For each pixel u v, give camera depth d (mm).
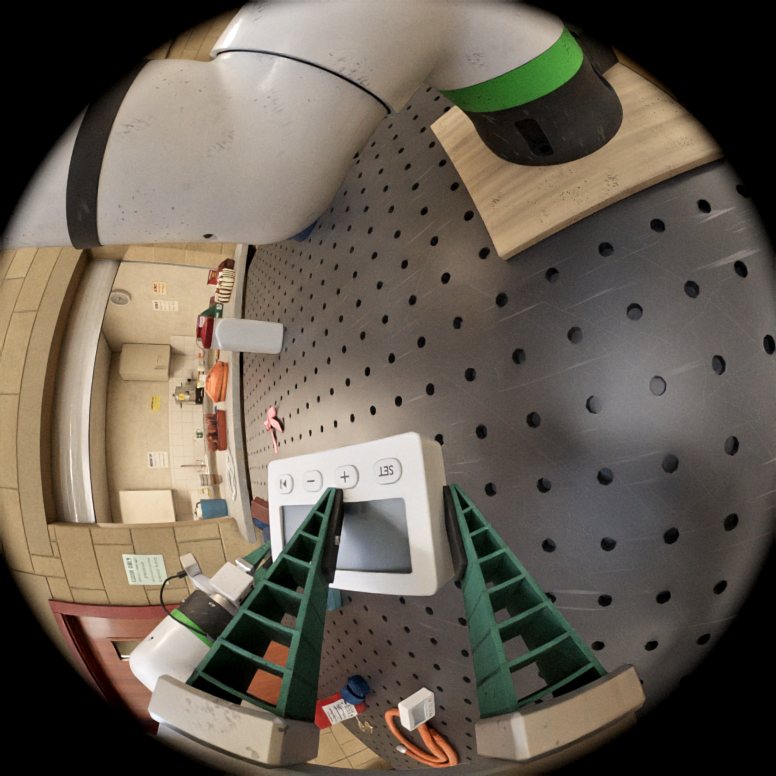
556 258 179
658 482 120
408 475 84
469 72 90
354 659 409
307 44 50
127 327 2348
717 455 86
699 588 72
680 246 98
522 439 207
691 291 104
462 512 78
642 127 79
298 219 153
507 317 218
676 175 81
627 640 103
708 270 84
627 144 98
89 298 940
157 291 2027
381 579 77
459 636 233
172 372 3250
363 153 405
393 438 90
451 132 233
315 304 509
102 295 1002
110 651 473
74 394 838
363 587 79
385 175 350
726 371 83
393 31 51
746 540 51
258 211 126
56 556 474
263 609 51
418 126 291
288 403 606
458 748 183
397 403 330
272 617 54
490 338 232
